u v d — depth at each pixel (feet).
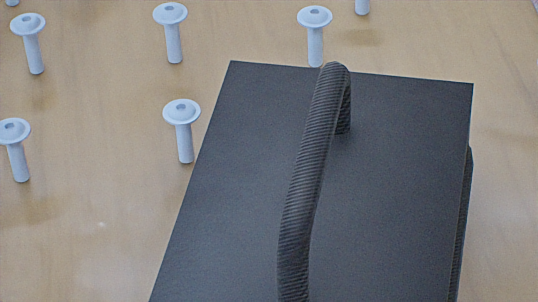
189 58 1.545
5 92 1.513
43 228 1.357
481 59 1.526
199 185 1.226
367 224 1.183
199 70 1.529
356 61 1.531
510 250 1.313
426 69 1.516
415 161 1.239
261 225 1.187
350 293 1.126
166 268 1.154
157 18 1.489
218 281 1.141
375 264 1.149
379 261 1.151
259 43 1.561
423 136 1.263
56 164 1.424
